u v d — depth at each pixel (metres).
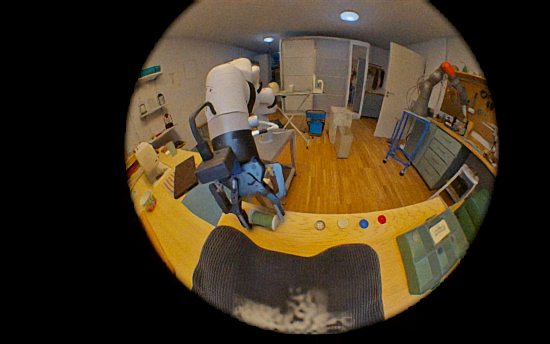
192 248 0.112
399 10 0.502
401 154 1.724
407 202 0.924
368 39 1.921
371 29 1.372
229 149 0.095
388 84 1.606
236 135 0.131
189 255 0.090
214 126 0.117
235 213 0.139
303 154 1.694
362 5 0.704
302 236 0.160
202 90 1.599
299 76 2.648
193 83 1.296
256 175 0.159
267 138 0.814
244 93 0.159
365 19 1.069
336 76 2.546
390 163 1.521
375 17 0.913
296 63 2.440
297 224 0.180
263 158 0.668
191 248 0.110
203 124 1.682
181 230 0.133
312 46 2.148
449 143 0.696
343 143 1.467
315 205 1.010
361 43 1.898
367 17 0.988
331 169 1.439
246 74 0.268
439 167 0.835
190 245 0.115
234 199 0.138
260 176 0.161
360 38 1.987
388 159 1.606
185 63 0.907
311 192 1.141
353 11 0.909
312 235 0.162
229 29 1.117
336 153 1.678
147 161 0.164
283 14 1.100
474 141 0.459
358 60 2.183
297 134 2.231
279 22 1.378
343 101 2.916
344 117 1.659
